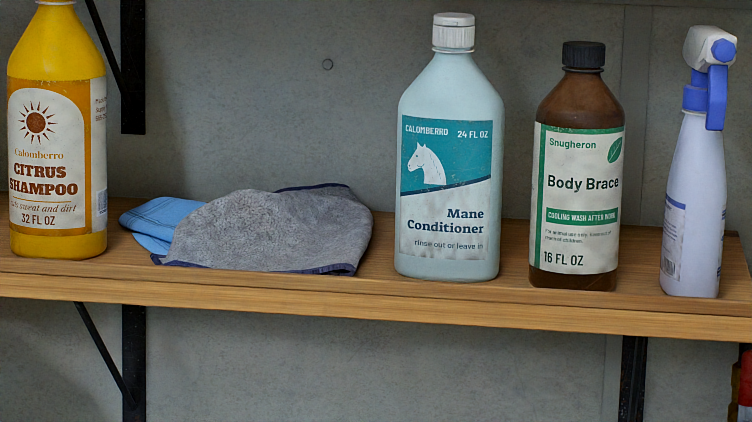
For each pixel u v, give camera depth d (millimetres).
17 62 1496
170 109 1757
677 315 1425
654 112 1696
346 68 1726
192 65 1745
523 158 1722
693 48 1434
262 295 1466
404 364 1782
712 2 1664
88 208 1523
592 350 1754
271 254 1531
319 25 1720
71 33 1499
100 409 1835
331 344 1788
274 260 1518
